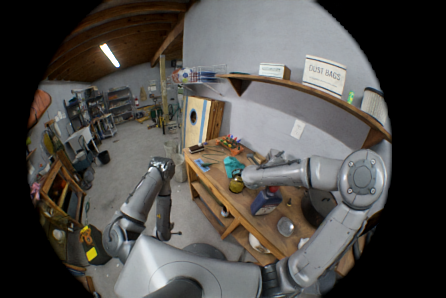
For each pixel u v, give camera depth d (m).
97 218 0.842
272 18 0.272
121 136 2.900
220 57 0.792
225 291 0.078
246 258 0.756
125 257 0.113
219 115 1.042
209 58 0.904
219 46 0.733
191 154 0.838
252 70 0.626
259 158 0.823
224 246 0.892
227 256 0.795
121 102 3.490
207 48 0.855
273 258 0.475
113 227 0.157
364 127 0.151
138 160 1.990
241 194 0.554
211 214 1.160
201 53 0.959
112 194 1.244
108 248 0.113
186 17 0.802
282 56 0.405
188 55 1.167
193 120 1.341
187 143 1.490
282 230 0.357
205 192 1.028
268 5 0.206
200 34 0.816
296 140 0.560
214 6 0.459
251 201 0.514
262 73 0.466
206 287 0.085
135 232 0.202
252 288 0.076
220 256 0.770
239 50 0.614
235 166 0.697
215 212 0.854
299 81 0.405
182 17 0.858
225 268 0.115
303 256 0.085
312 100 0.388
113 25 0.453
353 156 0.066
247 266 0.116
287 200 0.497
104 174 1.540
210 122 1.021
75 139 1.206
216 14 0.519
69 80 0.913
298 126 0.517
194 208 1.287
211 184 0.654
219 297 0.068
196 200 1.312
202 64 1.029
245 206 0.492
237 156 0.839
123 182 1.483
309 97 0.397
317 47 0.204
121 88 3.115
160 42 1.890
